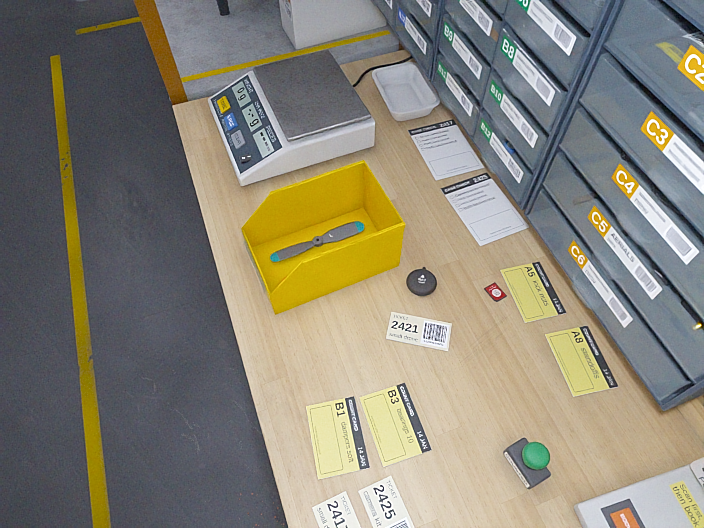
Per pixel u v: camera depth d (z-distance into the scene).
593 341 0.827
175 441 1.628
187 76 1.195
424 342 0.828
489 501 0.702
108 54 2.701
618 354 0.816
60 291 1.927
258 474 1.573
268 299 0.874
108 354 1.789
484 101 0.764
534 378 0.796
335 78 1.051
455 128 1.093
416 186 1.008
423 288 0.867
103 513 1.516
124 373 1.751
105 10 2.920
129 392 1.715
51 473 1.579
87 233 2.072
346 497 0.705
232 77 1.192
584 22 0.531
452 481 0.716
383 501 0.702
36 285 1.942
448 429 0.755
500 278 0.894
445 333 0.836
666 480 0.682
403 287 0.885
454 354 0.818
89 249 2.029
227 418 1.666
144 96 2.519
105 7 2.936
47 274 1.968
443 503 0.701
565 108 0.596
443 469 0.725
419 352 0.820
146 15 0.992
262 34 1.281
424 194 0.997
